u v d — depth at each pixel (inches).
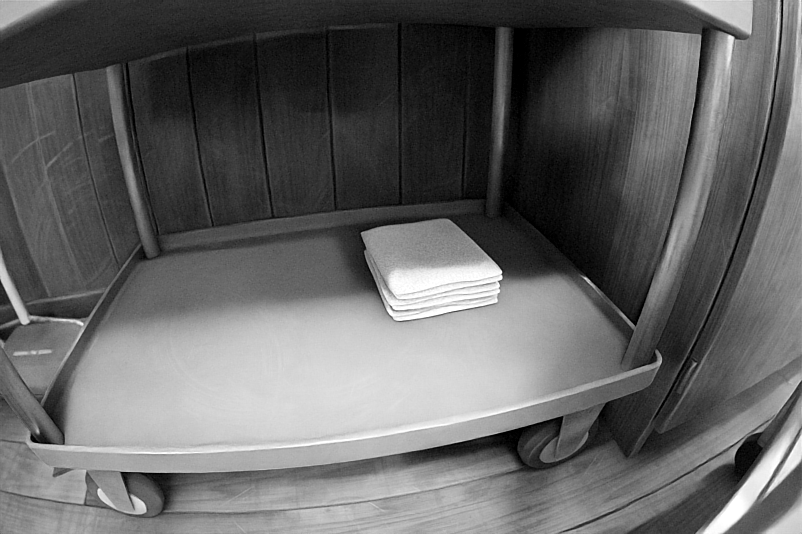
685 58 10.54
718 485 14.50
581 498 15.36
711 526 6.42
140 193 17.99
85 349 12.76
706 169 8.52
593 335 14.68
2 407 15.94
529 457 15.62
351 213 22.98
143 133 18.84
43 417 8.16
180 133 19.64
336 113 21.69
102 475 10.41
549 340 14.50
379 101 21.90
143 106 18.00
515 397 12.16
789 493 2.40
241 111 20.09
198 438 10.22
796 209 9.46
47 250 20.02
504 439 18.61
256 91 19.73
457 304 16.12
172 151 20.04
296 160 22.60
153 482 12.65
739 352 13.20
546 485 16.16
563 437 14.85
